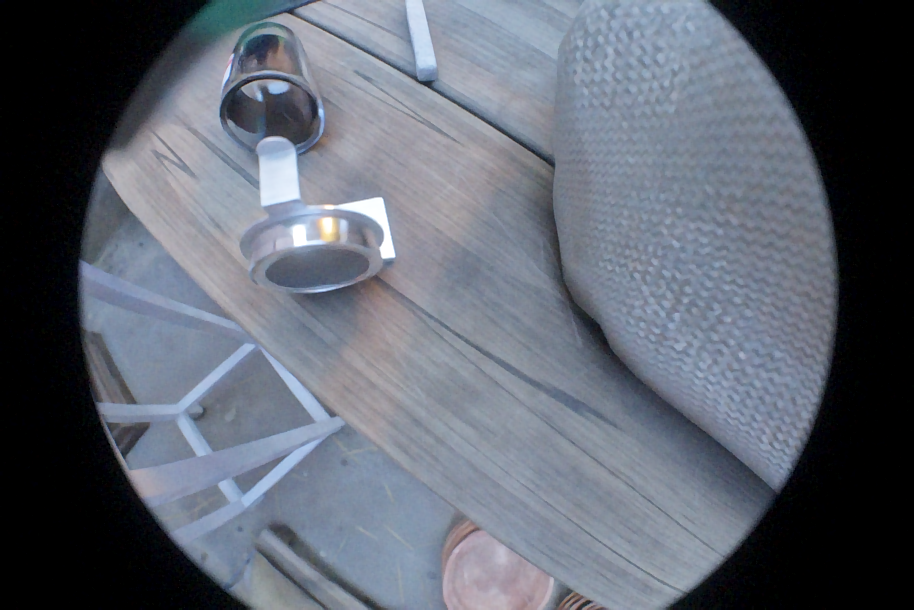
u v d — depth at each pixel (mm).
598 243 120
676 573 129
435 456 139
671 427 149
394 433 141
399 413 143
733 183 69
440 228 169
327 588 825
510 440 143
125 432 877
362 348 150
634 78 84
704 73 64
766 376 85
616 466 142
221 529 924
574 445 144
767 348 84
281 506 965
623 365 156
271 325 150
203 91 187
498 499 136
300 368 146
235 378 1064
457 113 191
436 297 159
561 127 119
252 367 1079
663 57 75
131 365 1041
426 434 142
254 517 947
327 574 917
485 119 194
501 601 805
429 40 192
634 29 78
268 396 1057
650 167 90
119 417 658
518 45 211
